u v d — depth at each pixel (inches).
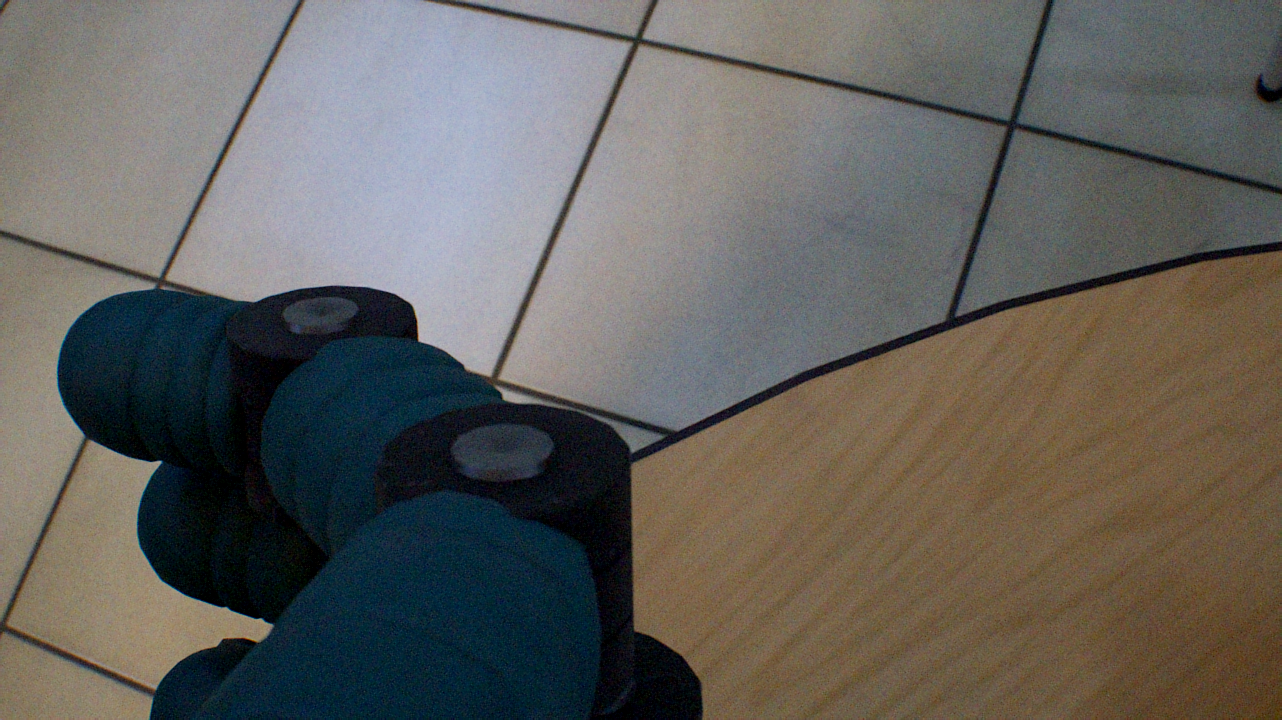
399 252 48.93
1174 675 12.24
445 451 3.20
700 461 13.65
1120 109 46.21
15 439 49.12
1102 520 12.81
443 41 51.57
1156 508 12.76
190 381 3.86
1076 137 46.14
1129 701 12.24
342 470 3.37
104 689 45.39
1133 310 13.42
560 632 2.83
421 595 2.69
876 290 45.54
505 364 46.85
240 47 53.12
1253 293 13.27
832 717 12.64
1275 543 12.46
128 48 54.10
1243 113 45.42
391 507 3.01
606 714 3.52
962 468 13.20
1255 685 12.09
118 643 45.85
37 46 55.02
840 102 48.00
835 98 48.09
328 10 52.97
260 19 53.40
